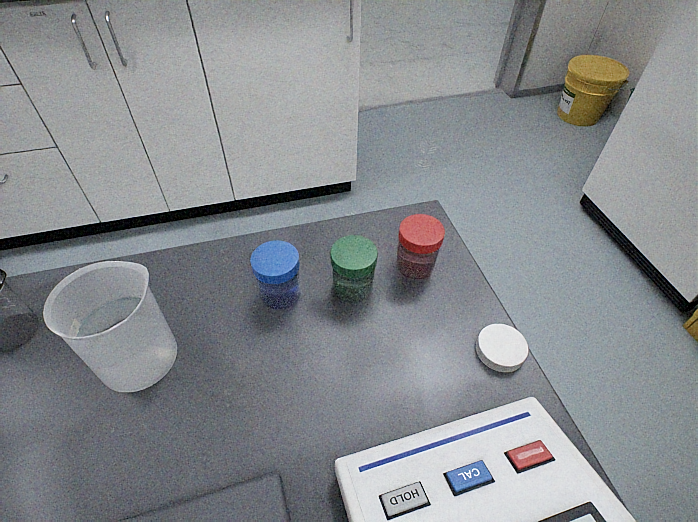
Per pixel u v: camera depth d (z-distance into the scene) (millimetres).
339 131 1635
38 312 442
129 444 358
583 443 362
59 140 1387
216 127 1495
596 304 1563
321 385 394
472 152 2161
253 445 359
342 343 422
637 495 1157
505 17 3297
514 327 436
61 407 378
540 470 305
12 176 1432
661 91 1410
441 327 435
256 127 1534
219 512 314
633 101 1516
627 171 1596
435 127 2304
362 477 310
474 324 438
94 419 372
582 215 1868
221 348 417
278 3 1266
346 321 439
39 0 1116
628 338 1472
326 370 403
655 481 1180
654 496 1156
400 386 394
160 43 1261
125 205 1625
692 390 1352
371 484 306
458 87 2587
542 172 2061
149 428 367
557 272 1659
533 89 2505
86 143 1417
